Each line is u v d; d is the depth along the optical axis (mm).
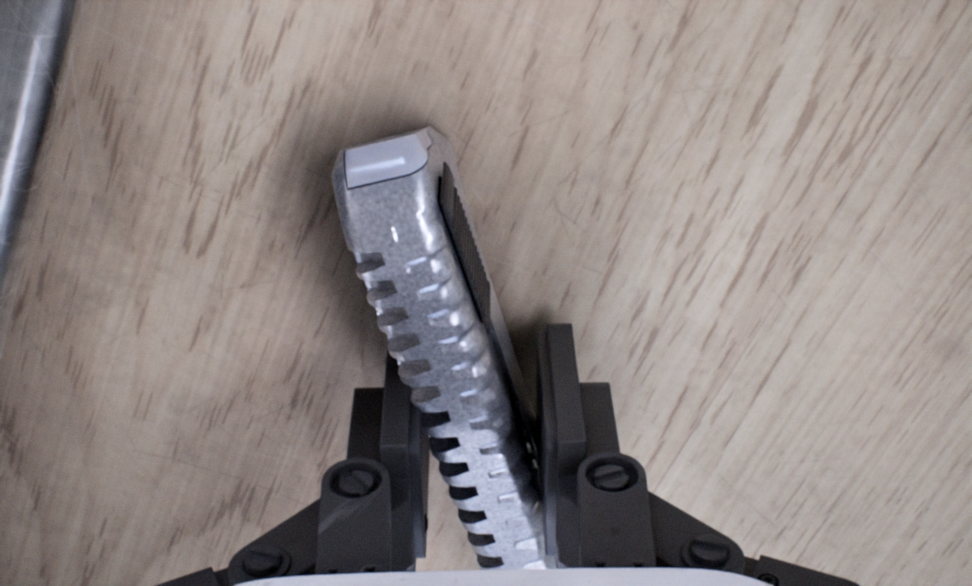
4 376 287
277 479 300
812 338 272
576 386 246
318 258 267
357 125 250
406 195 219
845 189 253
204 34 241
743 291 267
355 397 258
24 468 302
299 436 293
